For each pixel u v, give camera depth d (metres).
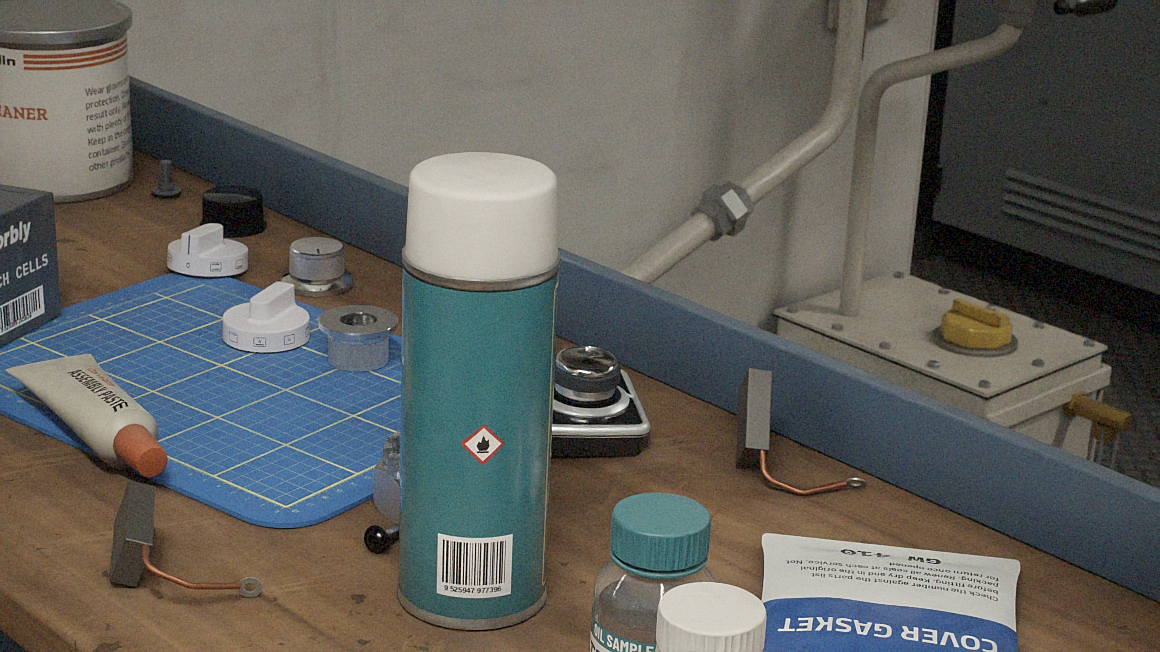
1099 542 0.981
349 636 0.906
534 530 0.912
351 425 1.101
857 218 2.230
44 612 0.915
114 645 0.891
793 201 2.271
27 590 0.931
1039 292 3.831
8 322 1.179
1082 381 2.199
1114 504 0.970
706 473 1.073
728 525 1.020
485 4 1.883
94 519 0.997
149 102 1.514
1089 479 0.977
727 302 2.245
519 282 0.859
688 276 2.189
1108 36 3.555
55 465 1.049
